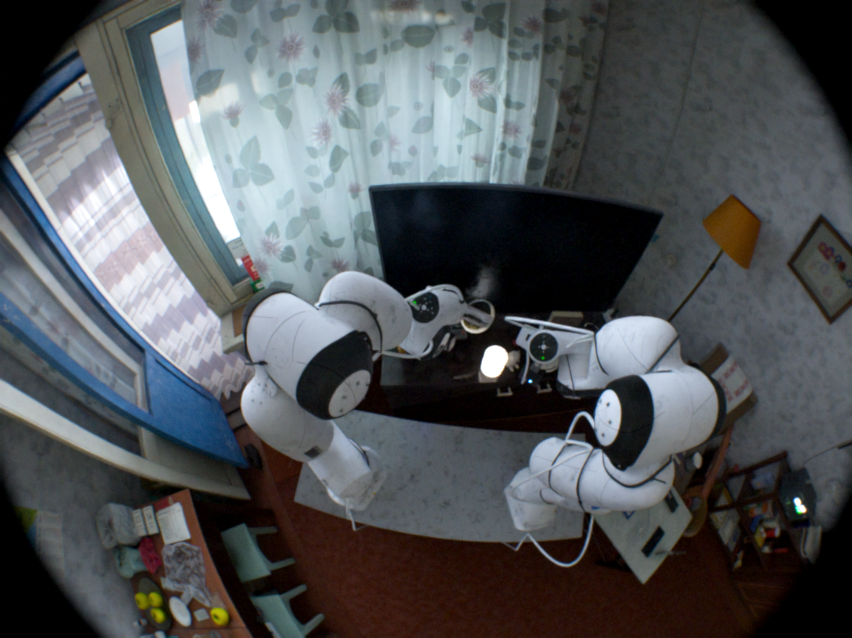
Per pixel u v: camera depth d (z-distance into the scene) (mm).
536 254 832
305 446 359
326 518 1227
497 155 1021
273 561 1005
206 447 1000
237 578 543
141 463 531
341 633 741
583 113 986
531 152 1066
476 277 919
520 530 661
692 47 328
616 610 671
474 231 766
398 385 997
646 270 1392
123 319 799
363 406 1665
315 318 313
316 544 1119
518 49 616
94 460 471
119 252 643
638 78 739
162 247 819
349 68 489
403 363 1050
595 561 962
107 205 474
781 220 393
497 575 1013
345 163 744
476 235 778
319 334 294
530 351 626
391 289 427
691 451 951
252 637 305
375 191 654
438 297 609
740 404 769
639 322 314
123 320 774
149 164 456
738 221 533
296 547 1092
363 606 889
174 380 1101
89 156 283
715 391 202
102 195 429
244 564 739
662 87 655
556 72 713
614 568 775
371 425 896
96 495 365
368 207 878
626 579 811
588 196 647
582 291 975
